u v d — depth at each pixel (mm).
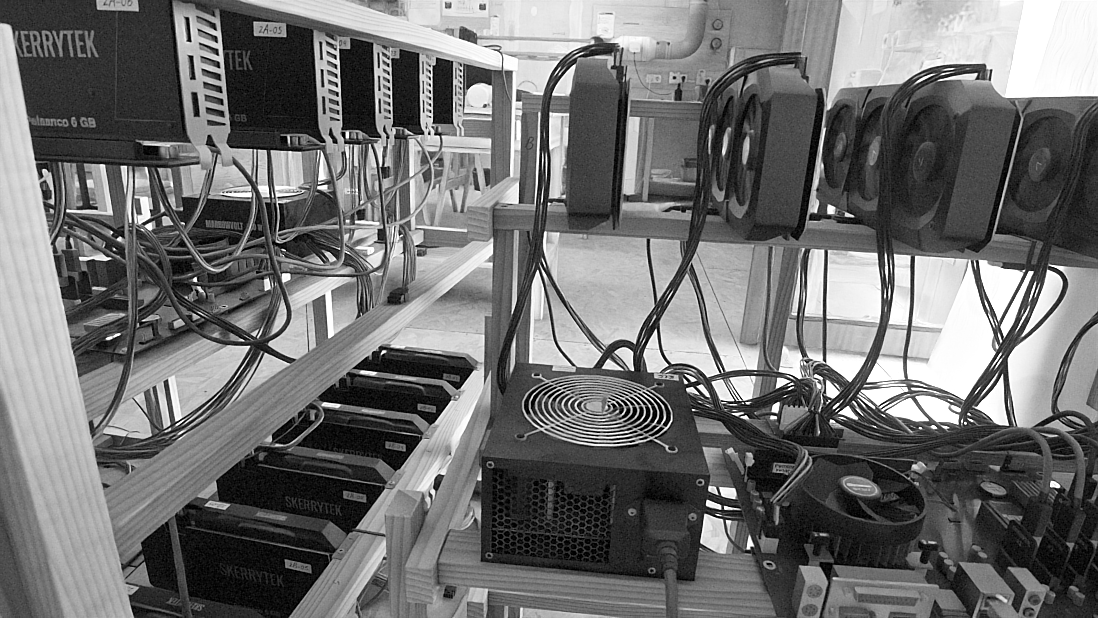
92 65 375
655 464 407
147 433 1442
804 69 446
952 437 558
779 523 439
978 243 453
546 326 2284
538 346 2092
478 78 2433
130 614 293
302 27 500
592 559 440
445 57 761
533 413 496
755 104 489
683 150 5790
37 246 231
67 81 382
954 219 431
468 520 1184
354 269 882
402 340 2087
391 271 2909
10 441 230
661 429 567
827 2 1806
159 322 601
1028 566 410
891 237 491
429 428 877
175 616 524
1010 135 422
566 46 5641
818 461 484
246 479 776
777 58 454
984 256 539
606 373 544
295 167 2486
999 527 469
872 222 549
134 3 358
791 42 1843
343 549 628
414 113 737
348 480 746
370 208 2799
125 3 359
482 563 432
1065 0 758
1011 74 1624
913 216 484
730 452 533
